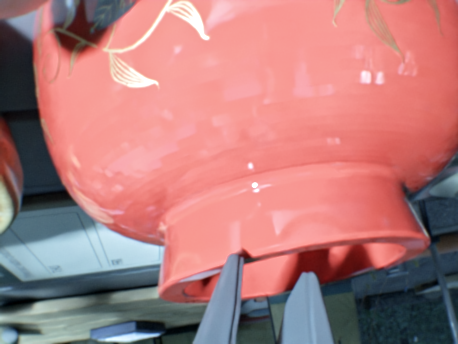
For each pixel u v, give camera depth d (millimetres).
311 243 112
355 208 118
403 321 11151
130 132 111
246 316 7510
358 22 104
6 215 161
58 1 121
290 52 102
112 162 118
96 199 132
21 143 202
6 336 522
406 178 141
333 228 114
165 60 104
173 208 130
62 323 556
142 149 112
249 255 113
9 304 495
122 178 120
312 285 109
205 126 107
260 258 116
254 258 115
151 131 109
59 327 581
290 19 102
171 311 608
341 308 5453
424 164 136
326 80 104
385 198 125
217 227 120
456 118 127
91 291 498
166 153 112
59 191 255
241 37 101
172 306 572
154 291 503
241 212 119
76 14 115
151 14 105
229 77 103
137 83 107
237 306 100
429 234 1941
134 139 112
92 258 359
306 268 175
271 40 101
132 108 109
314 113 107
